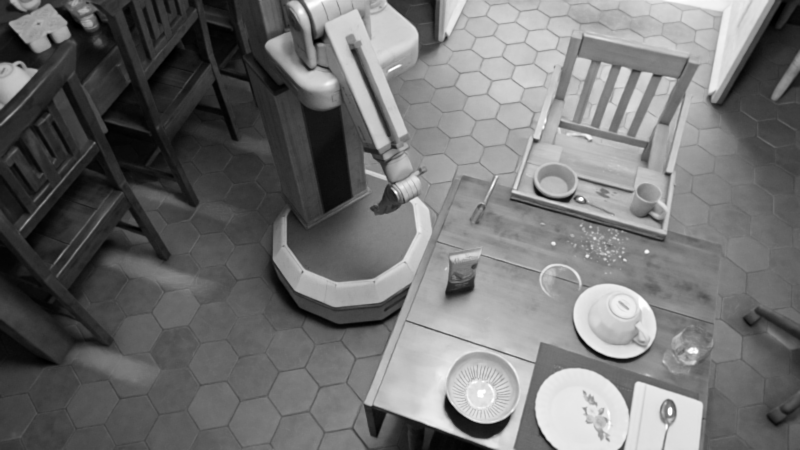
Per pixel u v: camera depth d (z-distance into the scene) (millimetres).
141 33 1952
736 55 2658
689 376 1398
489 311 1499
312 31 1397
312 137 1918
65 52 1599
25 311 2003
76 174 1825
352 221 2255
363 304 2150
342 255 2176
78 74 1991
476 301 1514
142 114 2278
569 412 1352
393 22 1579
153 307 2362
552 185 1682
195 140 2832
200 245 2512
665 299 1506
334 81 1470
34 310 2040
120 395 2173
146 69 2027
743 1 2957
